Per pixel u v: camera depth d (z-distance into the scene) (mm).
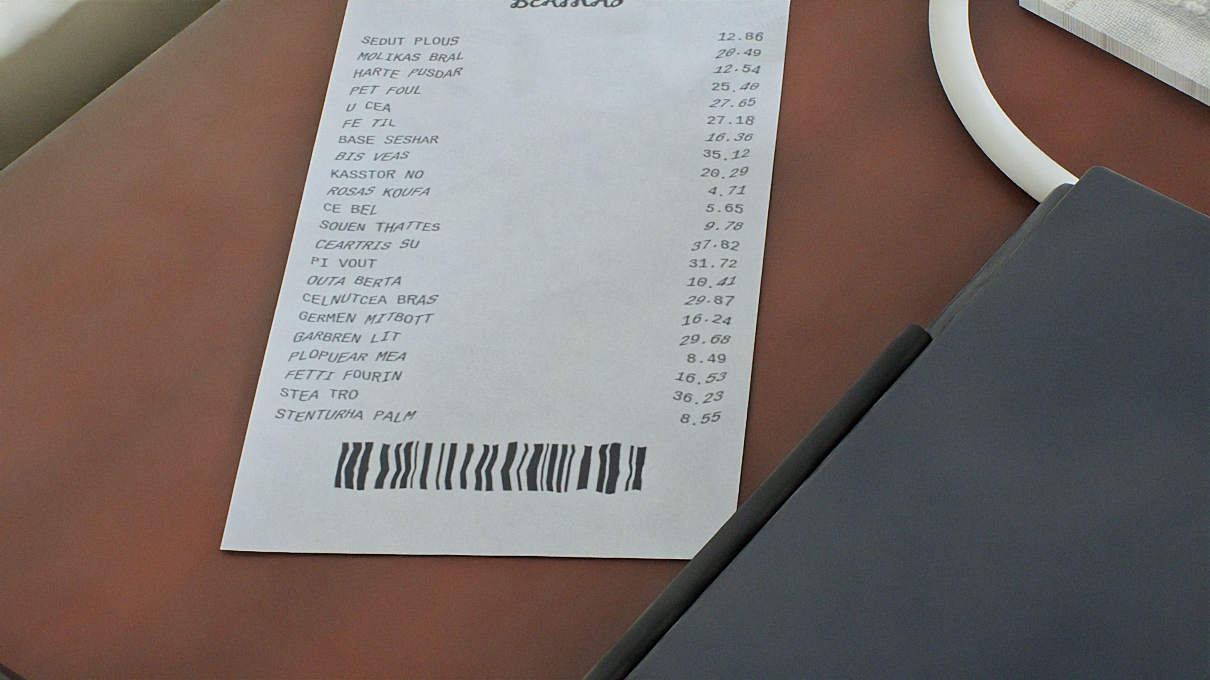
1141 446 431
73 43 576
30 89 574
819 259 491
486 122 520
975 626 415
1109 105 505
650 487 466
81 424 490
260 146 525
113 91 539
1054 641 412
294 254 506
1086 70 511
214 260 509
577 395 479
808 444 440
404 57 533
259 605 462
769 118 512
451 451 475
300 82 534
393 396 484
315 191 514
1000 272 455
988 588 419
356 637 455
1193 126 499
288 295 500
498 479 470
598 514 464
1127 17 511
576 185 508
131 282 508
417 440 477
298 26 543
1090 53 513
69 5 570
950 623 416
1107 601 415
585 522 463
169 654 458
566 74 525
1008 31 519
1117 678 407
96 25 578
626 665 421
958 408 440
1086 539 422
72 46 576
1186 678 406
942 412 440
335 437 480
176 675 455
